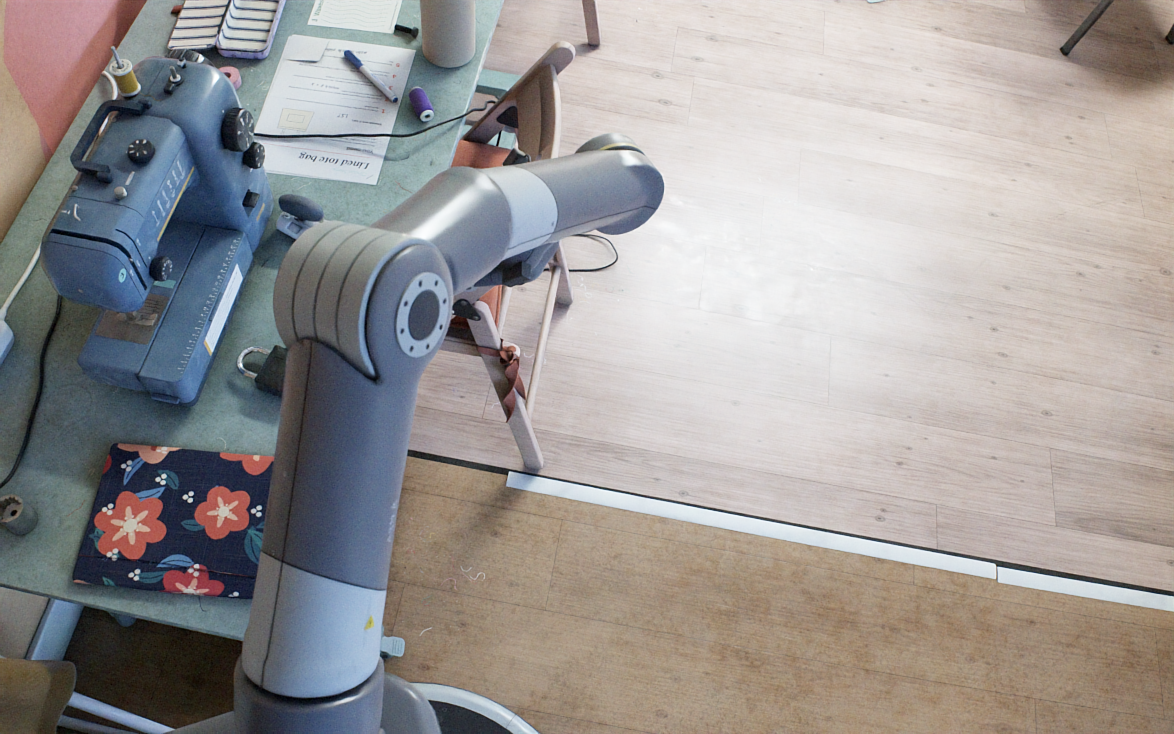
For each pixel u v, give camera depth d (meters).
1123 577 2.036
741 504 2.050
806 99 2.679
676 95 2.642
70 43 1.541
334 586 0.660
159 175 1.106
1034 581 2.012
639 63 2.693
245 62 1.576
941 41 2.859
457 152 1.756
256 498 1.192
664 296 2.302
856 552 2.015
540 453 2.005
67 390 1.254
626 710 1.817
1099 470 2.164
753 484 2.076
